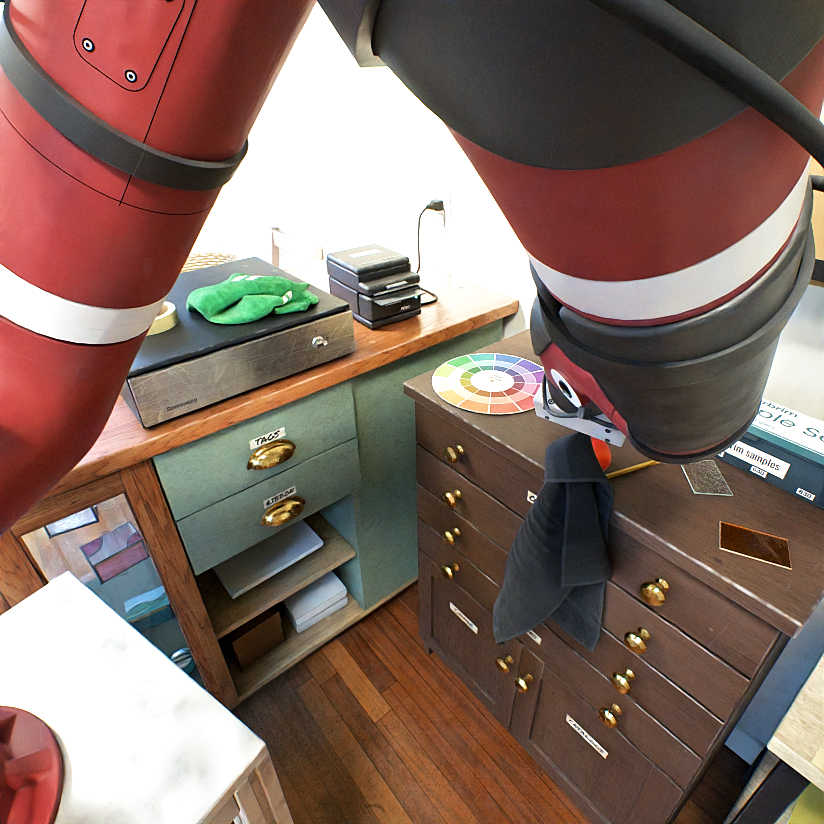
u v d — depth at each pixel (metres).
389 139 1.455
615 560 0.761
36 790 0.434
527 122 0.103
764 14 0.086
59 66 0.211
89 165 0.231
